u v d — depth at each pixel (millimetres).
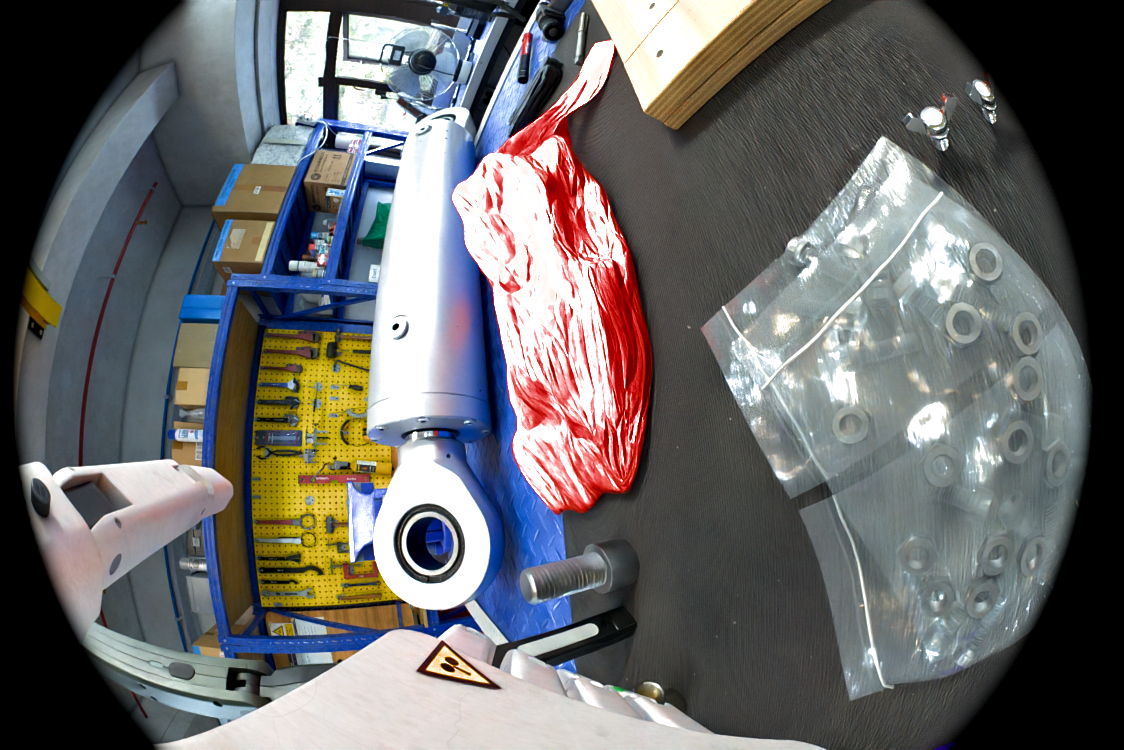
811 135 92
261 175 1510
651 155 174
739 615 117
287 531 1643
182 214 1643
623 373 164
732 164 127
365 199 2472
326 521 1741
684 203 155
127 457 1216
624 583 172
